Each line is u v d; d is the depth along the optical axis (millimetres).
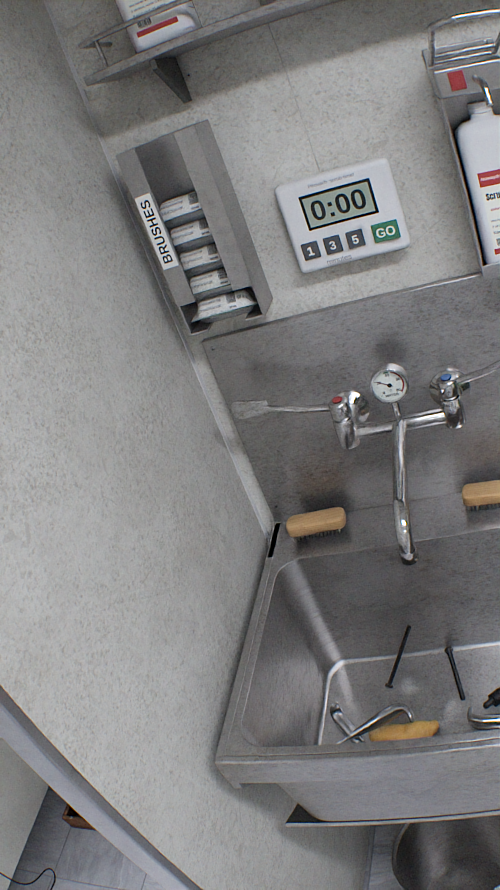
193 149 741
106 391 731
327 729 994
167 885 670
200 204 794
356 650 1086
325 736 984
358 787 762
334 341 910
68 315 681
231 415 1009
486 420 934
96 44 653
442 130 736
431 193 784
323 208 792
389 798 777
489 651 1007
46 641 555
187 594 826
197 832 720
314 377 947
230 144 794
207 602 876
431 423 872
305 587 1037
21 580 541
